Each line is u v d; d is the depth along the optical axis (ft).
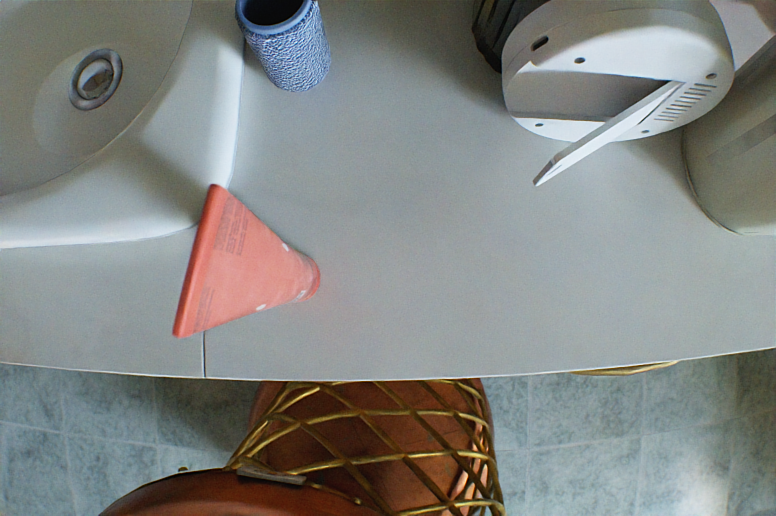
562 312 0.708
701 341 0.693
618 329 0.702
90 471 3.494
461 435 2.785
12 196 0.706
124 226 0.689
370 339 0.716
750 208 0.582
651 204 0.717
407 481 2.772
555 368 0.701
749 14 0.741
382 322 0.718
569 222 0.720
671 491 3.296
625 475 3.332
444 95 0.745
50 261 0.748
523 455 3.388
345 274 0.726
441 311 0.716
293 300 0.604
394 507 2.760
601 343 0.701
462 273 0.719
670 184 0.718
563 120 0.638
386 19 0.761
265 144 0.749
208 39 0.708
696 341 0.694
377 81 0.751
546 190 0.725
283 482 0.814
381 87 0.750
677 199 0.715
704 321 0.696
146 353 0.727
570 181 0.725
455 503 1.420
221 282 0.396
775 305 0.691
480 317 0.713
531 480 3.367
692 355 0.692
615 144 0.727
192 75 0.703
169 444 3.494
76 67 1.187
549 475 3.364
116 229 0.689
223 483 0.775
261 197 0.741
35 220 0.695
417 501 2.758
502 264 0.718
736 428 3.312
